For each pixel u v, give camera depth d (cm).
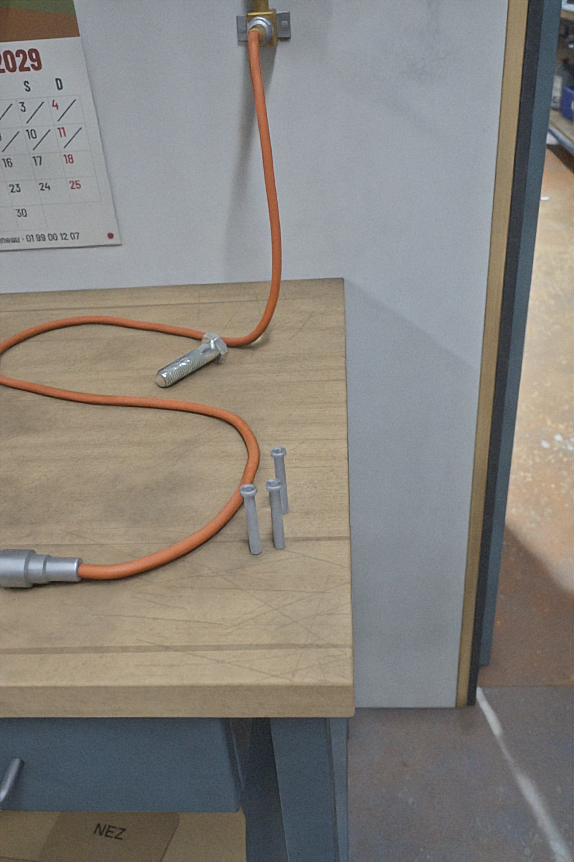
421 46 84.4
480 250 96.8
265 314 79.3
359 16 83.1
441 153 90.5
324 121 89.2
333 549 54.8
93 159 92.6
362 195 93.7
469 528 121.9
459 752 138.4
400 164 91.5
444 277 99.0
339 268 99.1
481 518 120.6
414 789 133.0
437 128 89.0
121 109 89.7
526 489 201.7
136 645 48.4
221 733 50.2
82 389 78.1
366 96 87.5
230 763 52.3
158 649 48.0
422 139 89.8
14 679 46.8
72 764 52.9
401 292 100.4
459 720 144.0
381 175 92.3
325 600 50.6
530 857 121.9
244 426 67.9
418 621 134.1
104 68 87.3
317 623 49.0
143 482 63.5
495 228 95.1
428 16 82.8
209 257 99.1
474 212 94.2
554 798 129.9
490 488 117.8
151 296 98.2
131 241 98.5
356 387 108.7
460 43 84.1
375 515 121.4
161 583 53.1
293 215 95.5
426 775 135.1
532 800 129.8
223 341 79.7
